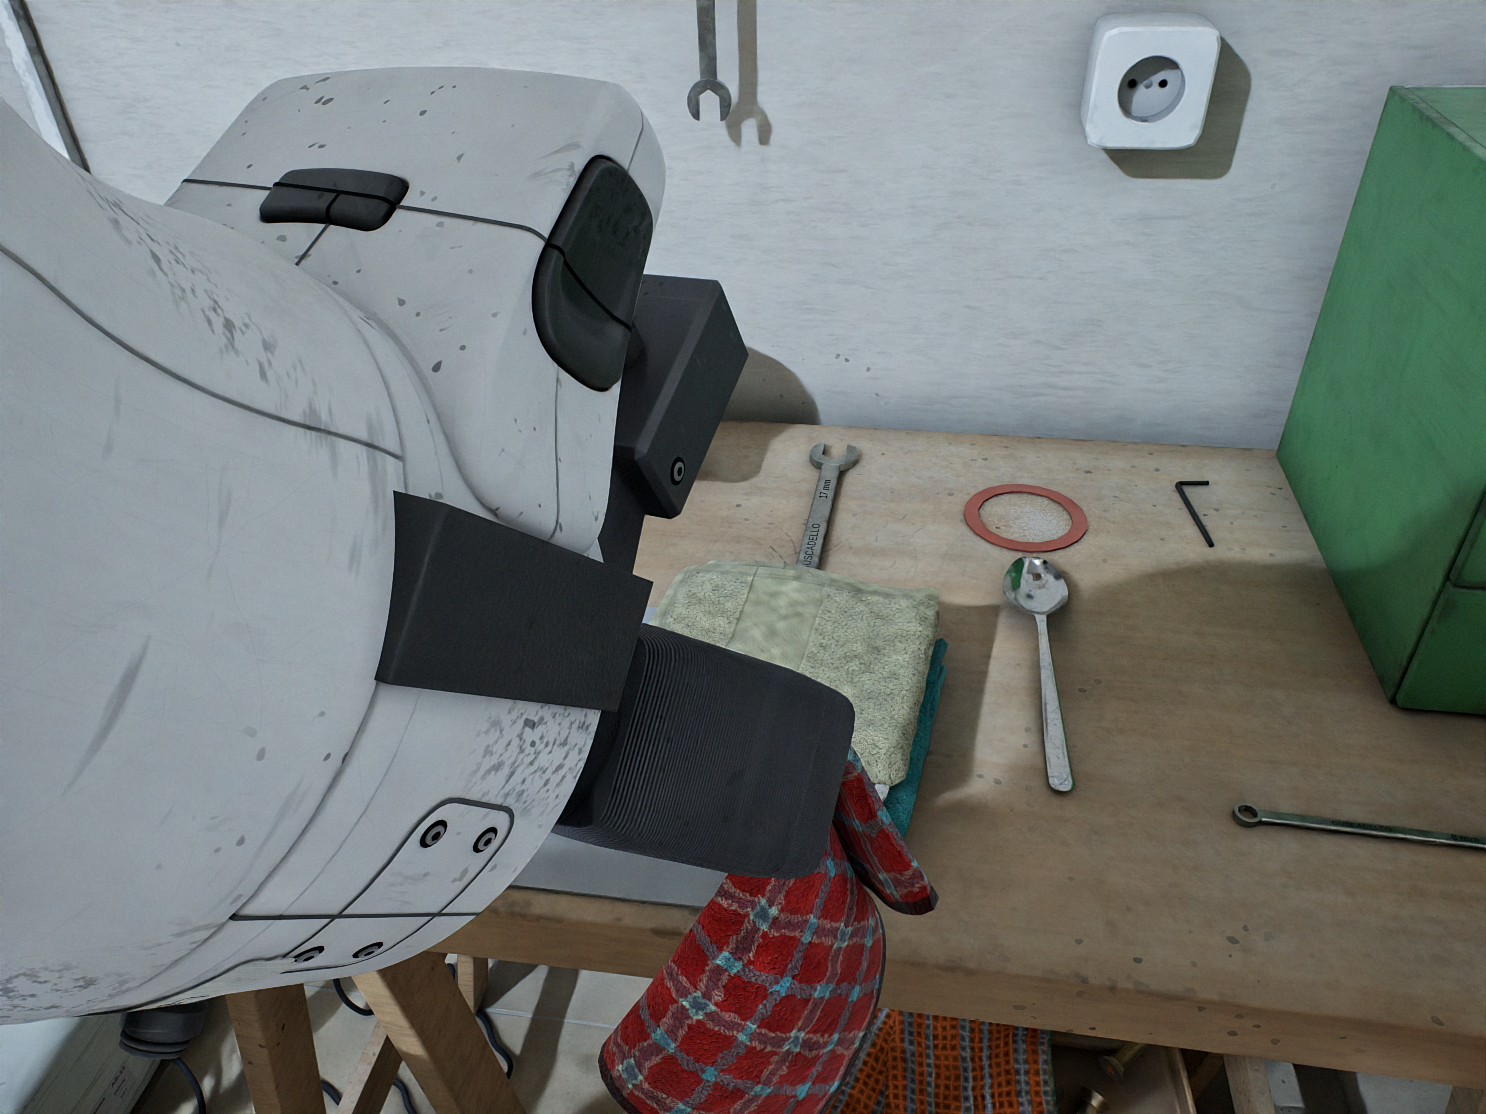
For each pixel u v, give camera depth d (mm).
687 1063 383
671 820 190
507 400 129
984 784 575
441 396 124
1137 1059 1125
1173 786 572
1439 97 654
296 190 148
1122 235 785
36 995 100
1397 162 659
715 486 815
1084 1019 497
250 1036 698
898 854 362
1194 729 604
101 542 81
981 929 505
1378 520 646
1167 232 779
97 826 89
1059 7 708
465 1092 721
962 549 744
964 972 491
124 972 102
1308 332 805
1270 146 737
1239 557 730
